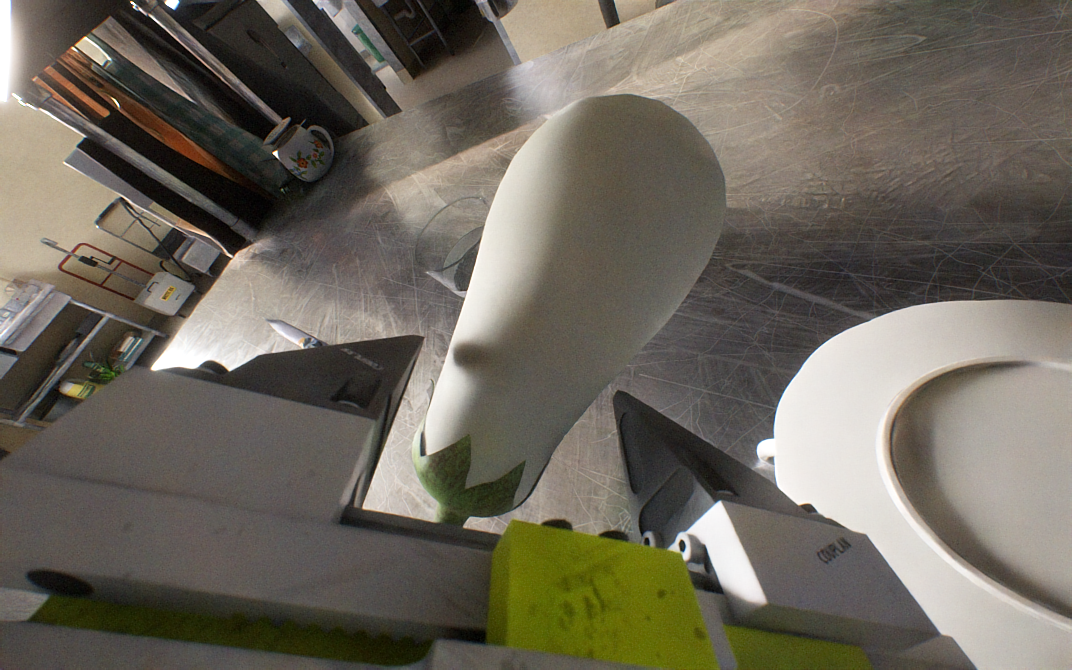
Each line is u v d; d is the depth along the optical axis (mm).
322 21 2387
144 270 3893
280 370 82
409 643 54
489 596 54
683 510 96
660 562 56
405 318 431
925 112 254
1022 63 239
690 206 100
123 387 62
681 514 96
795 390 173
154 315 4049
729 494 93
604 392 269
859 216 242
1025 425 126
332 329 500
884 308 211
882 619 74
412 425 345
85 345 3313
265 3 2287
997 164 219
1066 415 123
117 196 3777
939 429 135
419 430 138
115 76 740
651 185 96
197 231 971
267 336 587
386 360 106
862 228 238
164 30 771
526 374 114
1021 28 250
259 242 846
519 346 112
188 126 819
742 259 267
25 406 3091
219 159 869
